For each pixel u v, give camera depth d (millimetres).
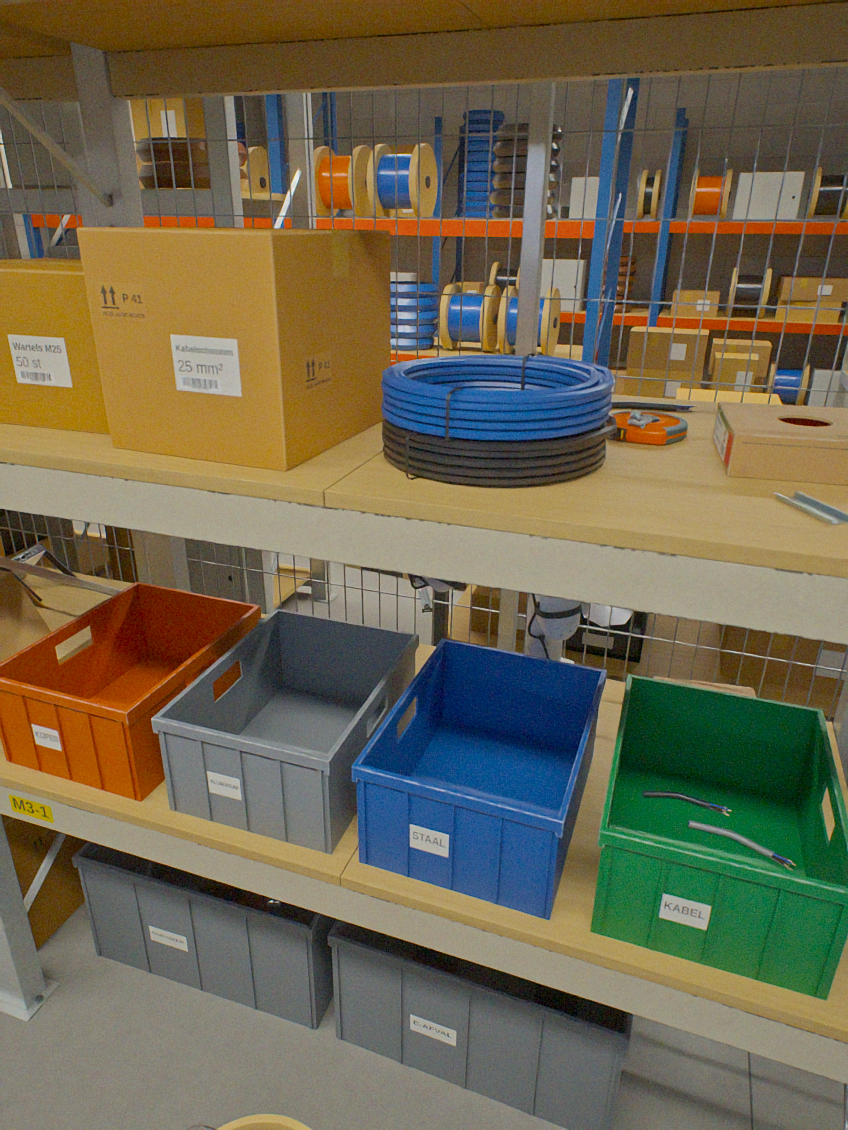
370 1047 1690
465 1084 1619
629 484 1011
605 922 1136
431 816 1176
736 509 926
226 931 1704
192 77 1538
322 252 1042
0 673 1449
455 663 1558
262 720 1619
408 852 1221
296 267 987
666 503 944
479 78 1367
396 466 1053
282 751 1223
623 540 867
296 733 1579
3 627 1725
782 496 948
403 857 1231
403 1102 1598
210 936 1730
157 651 1836
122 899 1785
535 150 1479
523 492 977
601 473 1054
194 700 1399
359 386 1212
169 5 1223
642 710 1450
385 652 1606
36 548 2139
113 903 1802
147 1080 1635
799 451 1009
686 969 1099
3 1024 1746
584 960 1132
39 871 1801
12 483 1157
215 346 1010
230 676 1619
